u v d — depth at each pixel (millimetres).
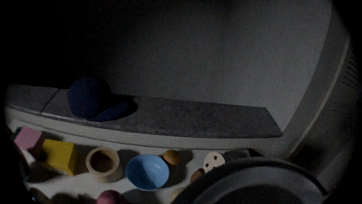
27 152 296
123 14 1224
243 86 929
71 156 341
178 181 406
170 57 1497
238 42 1019
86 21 1203
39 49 1251
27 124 413
